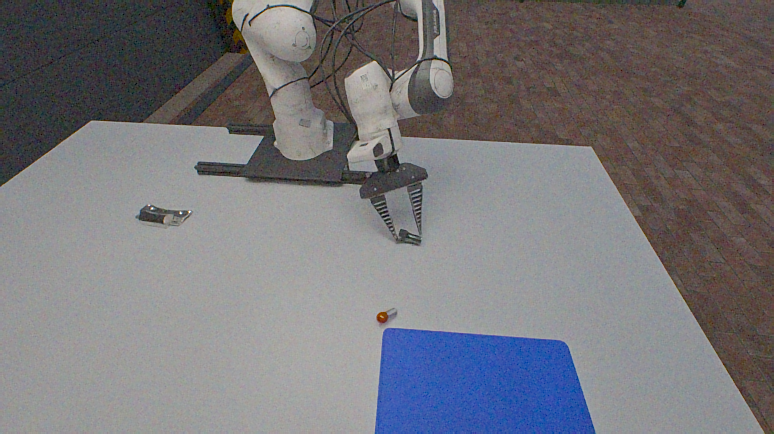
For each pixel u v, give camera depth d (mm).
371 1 5006
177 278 666
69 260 697
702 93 2882
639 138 2389
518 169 913
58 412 500
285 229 758
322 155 900
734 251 1670
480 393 516
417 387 522
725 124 2522
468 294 640
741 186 2019
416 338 577
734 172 2114
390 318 605
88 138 1022
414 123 2534
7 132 1711
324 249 718
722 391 519
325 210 801
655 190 1994
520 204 815
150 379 532
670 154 2250
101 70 2181
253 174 843
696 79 3080
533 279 664
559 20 4340
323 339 578
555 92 2894
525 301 629
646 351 563
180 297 636
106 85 2225
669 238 1728
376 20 4345
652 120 2564
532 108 2697
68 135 2012
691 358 555
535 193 844
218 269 681
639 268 682
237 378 533
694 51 3570
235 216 787
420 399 510
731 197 1949
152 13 2544
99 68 2167
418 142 1005
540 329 591
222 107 2714
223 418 494
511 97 2832
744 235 1743
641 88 2949
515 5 4846
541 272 675
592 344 572
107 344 572
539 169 913
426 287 651
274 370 542
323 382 529
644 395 515
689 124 2520
